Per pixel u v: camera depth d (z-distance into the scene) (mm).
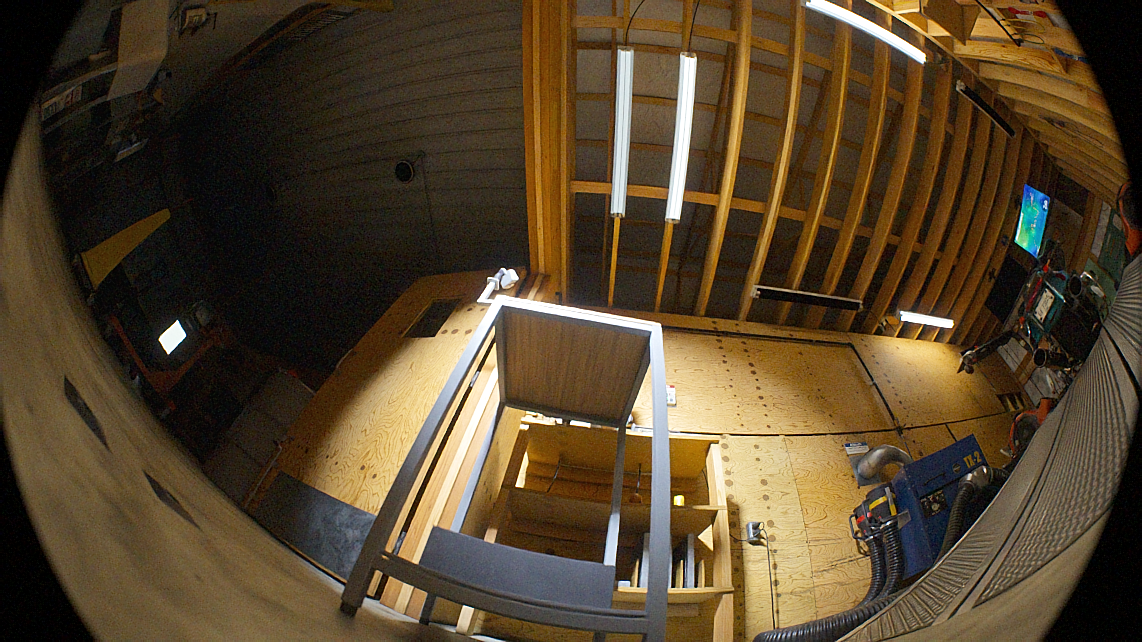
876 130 1544
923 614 158
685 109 1795
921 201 1717
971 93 867
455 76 2863
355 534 826
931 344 2322
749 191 3963
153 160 2750
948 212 1600
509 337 1157
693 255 5138
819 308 2551
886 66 1200
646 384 2151
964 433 1336
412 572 404
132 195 2361
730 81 2558
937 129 1309
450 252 4202
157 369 2418
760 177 3745
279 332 6280
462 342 1687
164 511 120
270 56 2221
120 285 1487
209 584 86
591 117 3579
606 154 3975
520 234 3904
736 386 2104
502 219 3821
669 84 3057
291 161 3632
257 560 273
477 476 1054
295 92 2971
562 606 405
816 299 2377
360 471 1060
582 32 2718
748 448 1692
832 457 1540
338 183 3773
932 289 2137
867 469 1339
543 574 504
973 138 1782
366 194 3848
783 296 2420
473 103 3043
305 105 3096
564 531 1328
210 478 886
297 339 6228
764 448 1678
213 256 5273
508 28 2502
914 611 197
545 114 1724
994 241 1470
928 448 1372
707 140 3527
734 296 5342
